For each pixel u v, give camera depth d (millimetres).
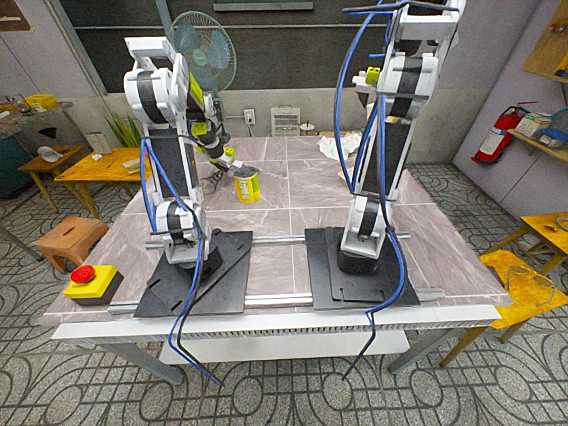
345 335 931
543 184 1549
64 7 2106
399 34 288
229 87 2620
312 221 678
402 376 1008
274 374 1020
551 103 1487
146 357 751
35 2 1445
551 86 1484
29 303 1287
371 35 2333
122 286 525
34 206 1937
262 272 548
